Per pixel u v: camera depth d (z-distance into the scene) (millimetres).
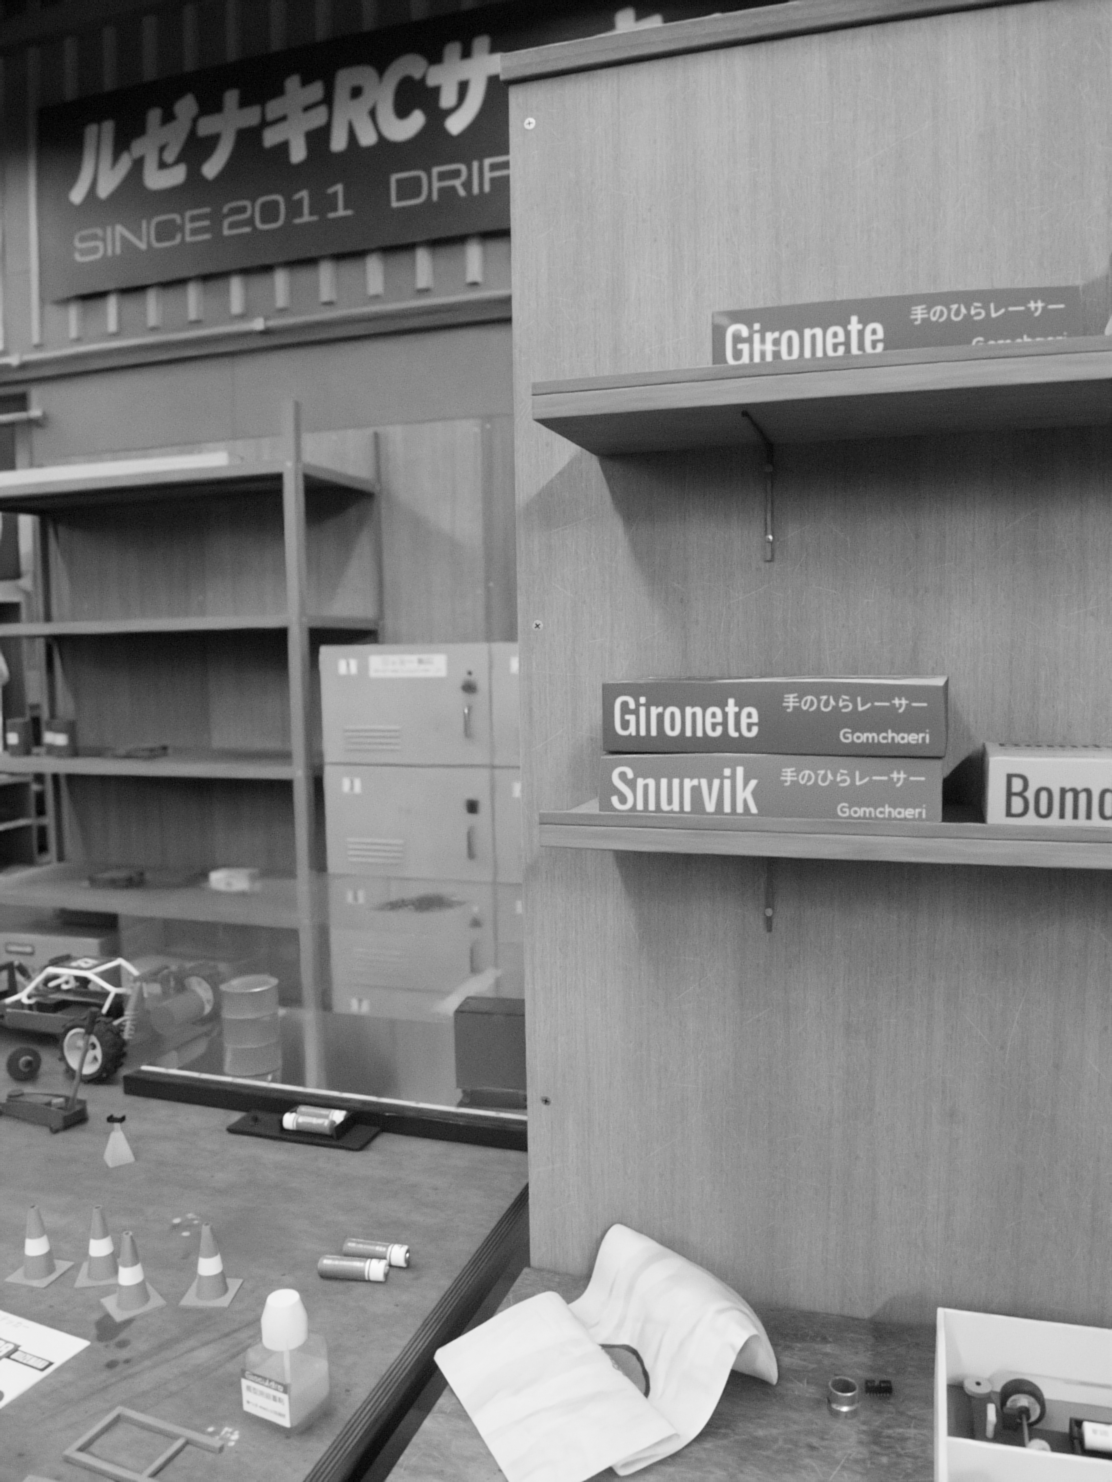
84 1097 1090
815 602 719
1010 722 689
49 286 3320
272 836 3296
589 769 777
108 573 3396
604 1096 796
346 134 2975
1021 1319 650
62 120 3256
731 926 756
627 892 777
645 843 634
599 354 748
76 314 3336
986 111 660
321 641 3186
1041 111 650
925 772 600
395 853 2671
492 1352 694
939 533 692
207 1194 891
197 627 2793
